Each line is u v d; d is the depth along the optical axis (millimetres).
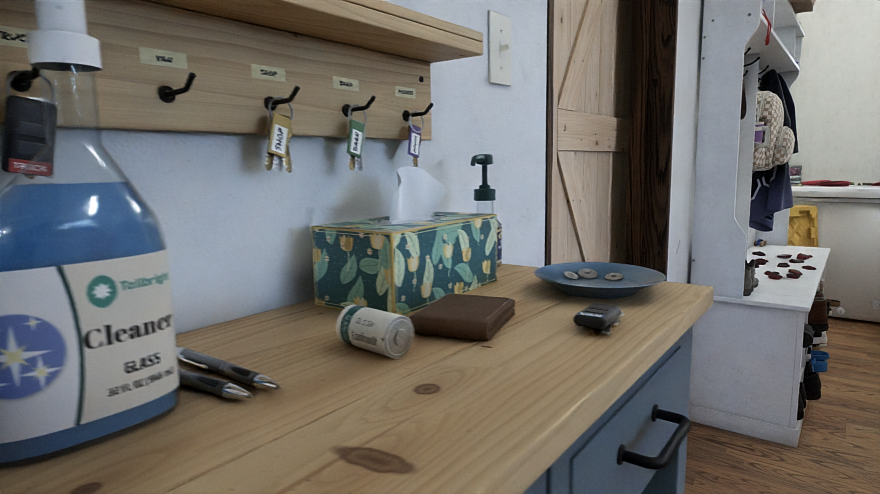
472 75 867
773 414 1977
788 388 1938
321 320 545
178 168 504
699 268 2067
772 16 2116
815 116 3829
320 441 305
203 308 534
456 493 255
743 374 2020
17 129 370
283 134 542
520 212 1023
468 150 873
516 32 965
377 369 412
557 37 1485
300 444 303
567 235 1659
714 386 2086
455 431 314
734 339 2024
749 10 1869
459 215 683
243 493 258
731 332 2027
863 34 3619
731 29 1908
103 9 429
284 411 344
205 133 523
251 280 574
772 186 2821
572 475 384
